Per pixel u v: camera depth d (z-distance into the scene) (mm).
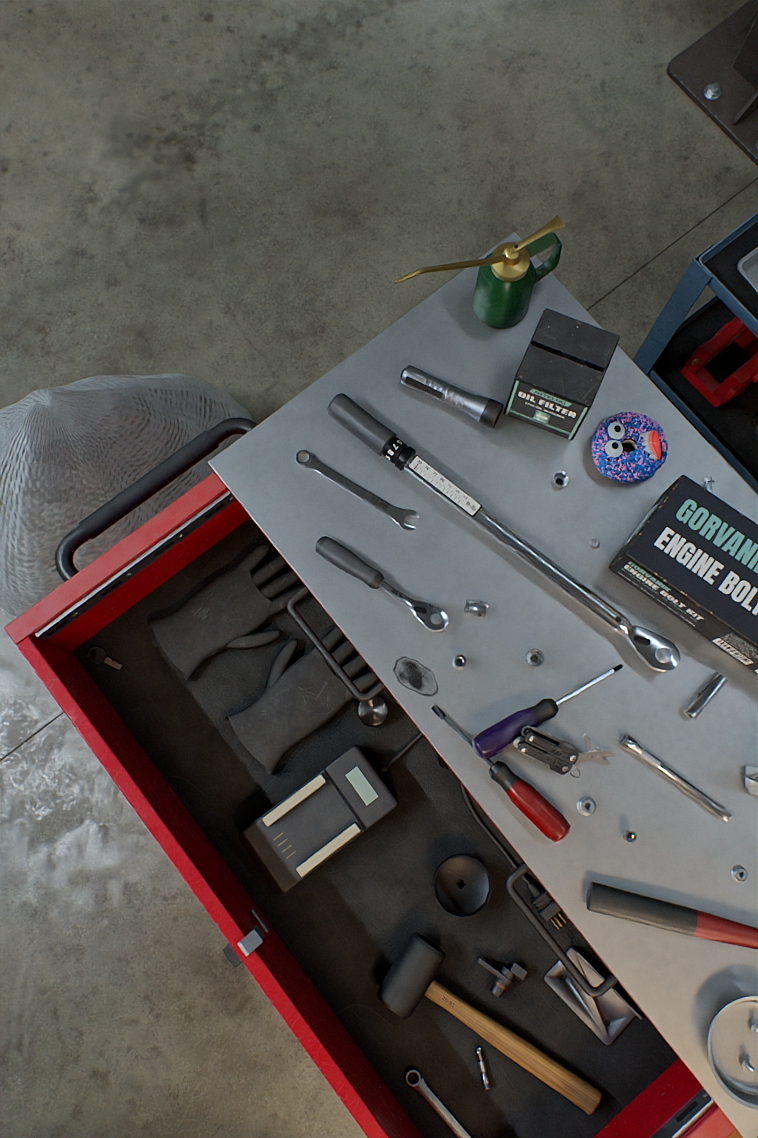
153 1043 2198
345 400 1242
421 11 2767
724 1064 1096
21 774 2326
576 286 2585
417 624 1215
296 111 2703
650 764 1166
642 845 1157
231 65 2735
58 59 2742
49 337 2565
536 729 1145
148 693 1406
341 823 1318
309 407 1278
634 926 1138
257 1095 2173
